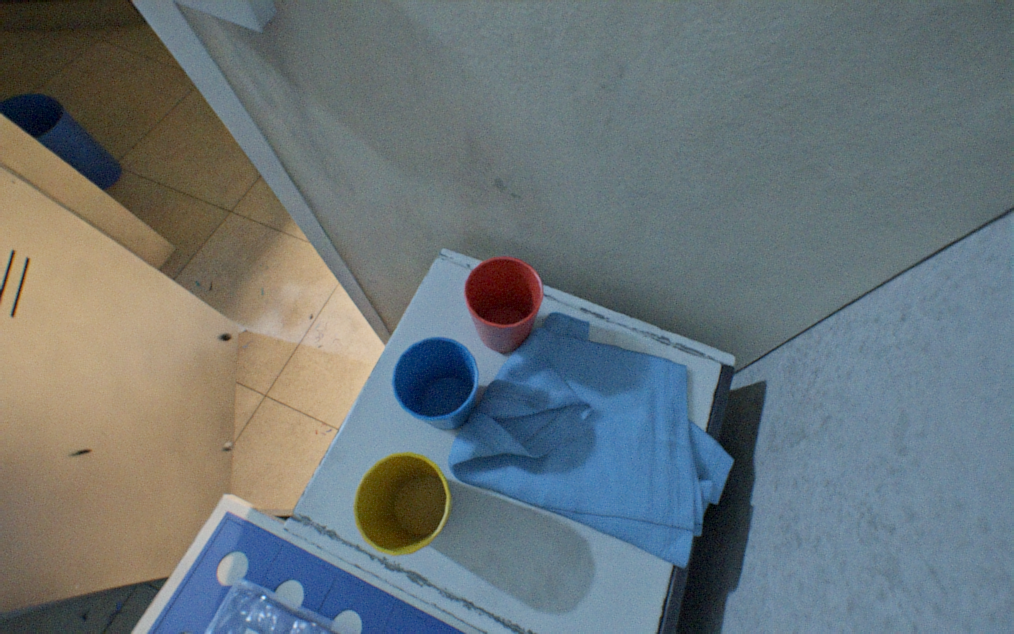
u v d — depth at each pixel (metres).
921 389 0.282
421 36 0.326
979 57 0.218
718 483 0.406
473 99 0.358
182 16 0.410
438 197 0.501
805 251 0.356
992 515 0.217
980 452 0.233
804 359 0.428
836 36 0.229
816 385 0.392
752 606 0.362
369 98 0.406
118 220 1.516
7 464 0.782
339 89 0.412
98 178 1.815
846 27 0.225
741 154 0.305
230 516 0.665
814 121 0.268
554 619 0.365
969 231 0.291
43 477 0.833
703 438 0.419
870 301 0.364
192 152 1.951
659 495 0.378
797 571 0.326
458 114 0.378
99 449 0.949
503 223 0.494
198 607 0.621
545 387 0.429
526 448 0.399
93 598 1.282
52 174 1.316
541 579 0.376
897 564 0.253
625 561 0.382
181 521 1.140
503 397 0.406
